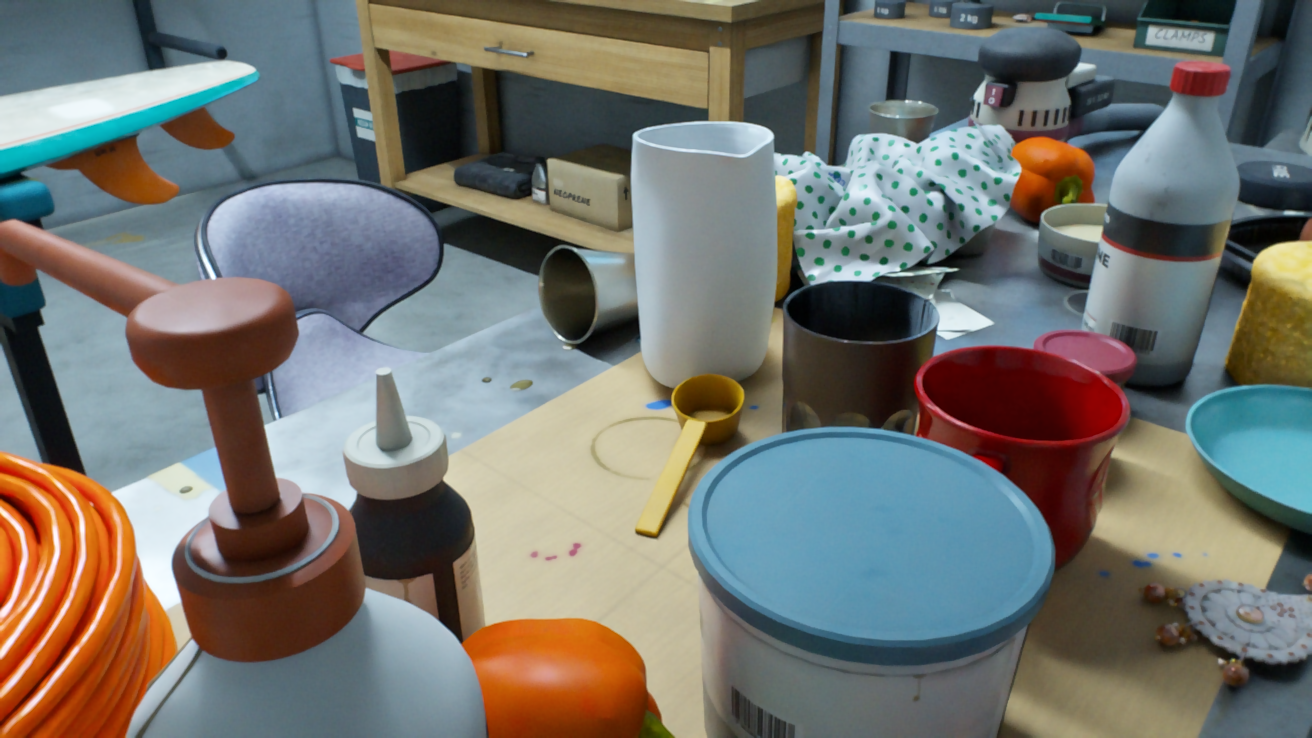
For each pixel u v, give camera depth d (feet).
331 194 5.537
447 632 0.811
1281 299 2.037
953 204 2.680
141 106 5.262
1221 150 1.981
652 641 1.506
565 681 1.109
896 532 1.180
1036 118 3.262
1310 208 3.216
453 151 12.204
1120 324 2.144
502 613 1.563
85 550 1.196
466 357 2.341
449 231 11.689
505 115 11.894
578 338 2.396
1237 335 2.198
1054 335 2.102
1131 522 1.756
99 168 5.136
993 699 1.131
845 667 1.051
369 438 1.272
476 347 2.387
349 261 5.681
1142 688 1.415
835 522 1.198
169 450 7.532
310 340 5.456
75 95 5.376
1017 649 1.134
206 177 13.160
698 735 1.348
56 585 1.131
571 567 1.661
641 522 1.744
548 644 1.162
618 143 10.875
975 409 1.736
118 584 1.183
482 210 10.179
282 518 0.653
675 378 2.108
